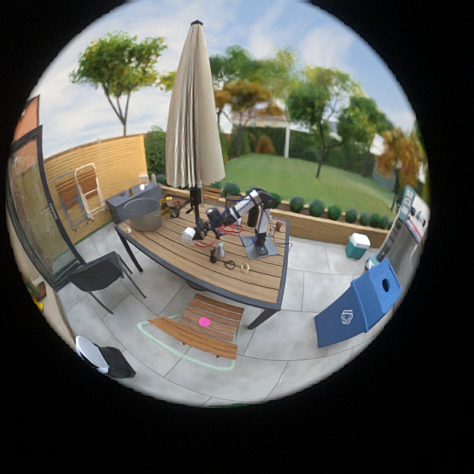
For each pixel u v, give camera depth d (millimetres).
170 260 781
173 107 658
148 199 1202
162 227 1098
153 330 688
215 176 836
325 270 1225
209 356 513
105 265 623
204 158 725
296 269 1370
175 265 748
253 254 826
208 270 728
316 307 803
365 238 1132
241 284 633
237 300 545
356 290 369
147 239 943
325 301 822
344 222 1593
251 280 652
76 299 559
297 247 1729
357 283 398
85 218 1602
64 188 1170
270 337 648
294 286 1148
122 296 945
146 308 904
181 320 591
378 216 1148
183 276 677
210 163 776
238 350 568
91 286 519
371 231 1168
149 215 963
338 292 845
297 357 328
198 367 384
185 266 747
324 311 601
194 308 690
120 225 1065
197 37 444
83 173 1466
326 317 527
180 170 760
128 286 1095
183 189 2892
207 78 603
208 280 662
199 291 1200
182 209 1390
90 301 674
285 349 473
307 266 1372
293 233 1944
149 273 1342
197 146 695
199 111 653
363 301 247
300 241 1837
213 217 722
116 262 918
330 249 1542
